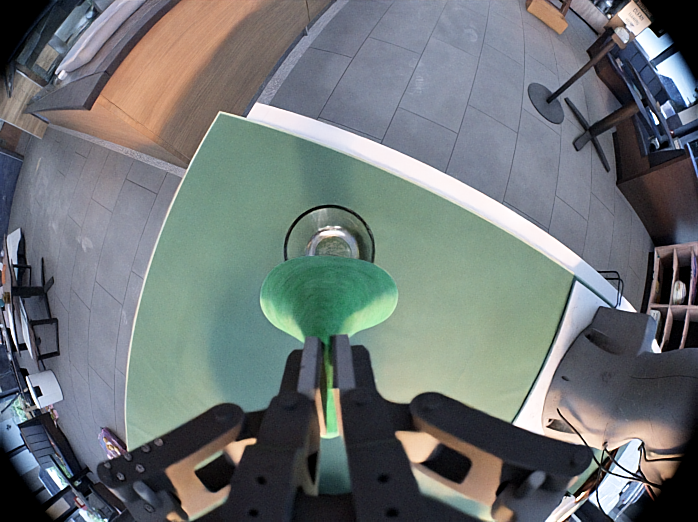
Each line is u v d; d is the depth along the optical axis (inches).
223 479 2.28
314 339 4.26
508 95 45.88
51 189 45.96
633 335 8.76
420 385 13.58
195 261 13.87
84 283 44.72
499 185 45.08
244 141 14.11
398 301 13.76
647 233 44.61
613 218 44.80
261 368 13.65
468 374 13.58
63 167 46.14
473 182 45.11
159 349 13.68
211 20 21.02
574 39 47.79
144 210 45.21
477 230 13.87
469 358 13.62
